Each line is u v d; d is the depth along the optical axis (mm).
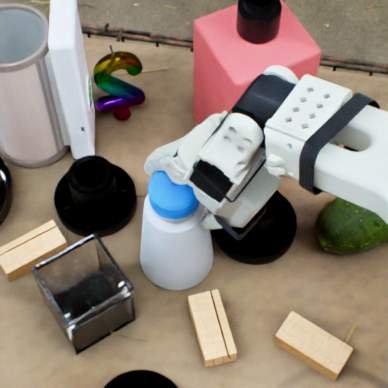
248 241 656
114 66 681
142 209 690
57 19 606
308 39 624
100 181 687
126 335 627
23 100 635
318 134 413
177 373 610
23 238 658
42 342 624
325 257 662
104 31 820
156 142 729
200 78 675
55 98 658
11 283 653
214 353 602
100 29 828
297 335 609
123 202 678
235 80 603
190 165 504
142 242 629
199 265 630
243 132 433
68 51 598
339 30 1885
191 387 603
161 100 755
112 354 618
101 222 668
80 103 649
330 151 419
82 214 672
